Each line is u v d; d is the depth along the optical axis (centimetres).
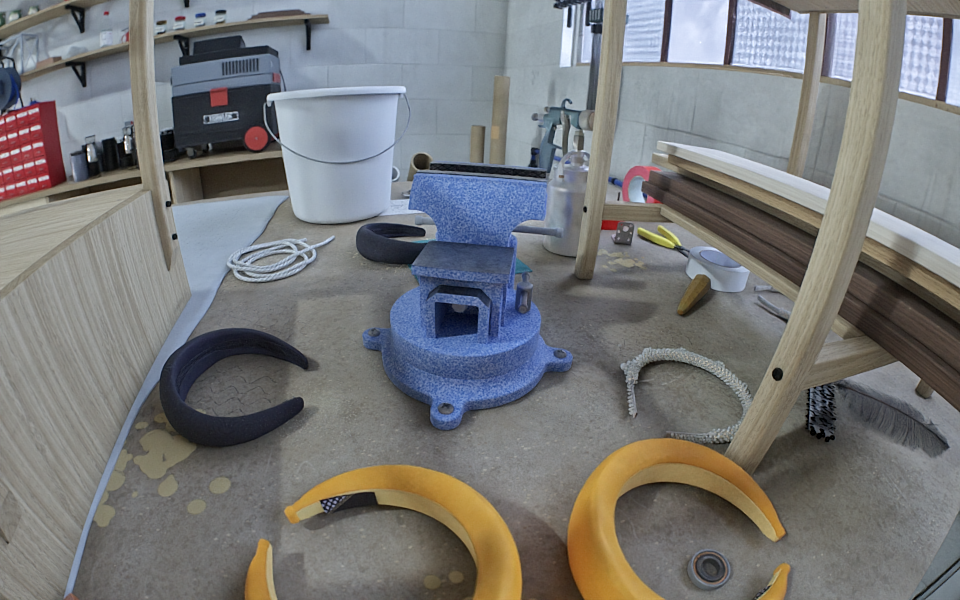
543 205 41.1
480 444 33.8
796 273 37.0
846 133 18.2
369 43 212.9
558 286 61.9
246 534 23.3
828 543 22.5
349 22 203.0
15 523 11.9
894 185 57.6
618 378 42.6
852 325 29.7
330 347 44.7
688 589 21.5
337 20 200.2
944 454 27.6
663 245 81.8
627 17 134.6
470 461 32.1
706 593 21.0
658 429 35.8
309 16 177.6
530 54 207.9
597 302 57.9
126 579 17.2
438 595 21.6
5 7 102.3
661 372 43.7
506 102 180.3
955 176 43.9
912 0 27.3
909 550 19.4
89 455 22.5
